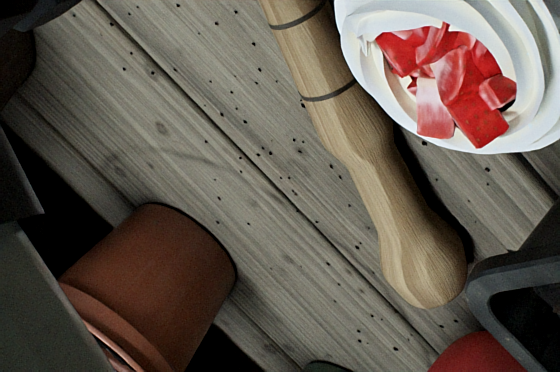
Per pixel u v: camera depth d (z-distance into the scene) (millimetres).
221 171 405
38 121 481
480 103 204
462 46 198
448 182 316
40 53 423
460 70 199
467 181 309
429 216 321
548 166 281
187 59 355
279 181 382
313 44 279
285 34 279
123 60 384
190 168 420
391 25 196
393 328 419
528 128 209
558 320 261
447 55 202
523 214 305
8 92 417
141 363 415
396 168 307
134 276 431
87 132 456
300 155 358
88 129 453
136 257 438
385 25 197
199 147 401
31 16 106
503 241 322
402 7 192
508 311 254
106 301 421
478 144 205
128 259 437
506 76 200
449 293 327
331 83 284
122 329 414
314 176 363
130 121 420
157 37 356
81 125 454
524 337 255
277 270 445
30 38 411
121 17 360
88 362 59
